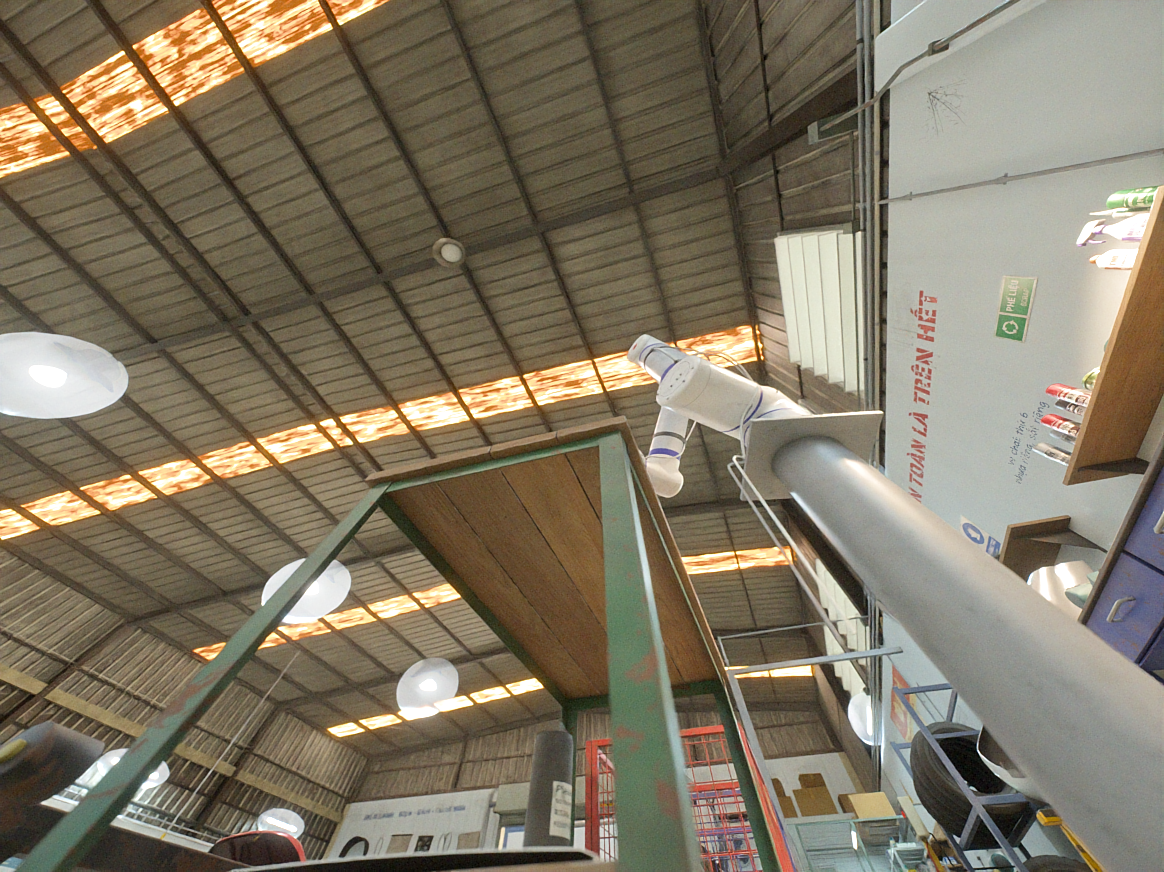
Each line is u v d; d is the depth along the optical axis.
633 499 0.610
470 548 1.005
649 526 0.966
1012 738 0.331
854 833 6.503
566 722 1.366
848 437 0.743
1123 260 1.260
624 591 0.431
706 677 1.355
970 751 3.078
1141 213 1.230
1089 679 0.318
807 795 8.187
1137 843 0.257
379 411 7.419
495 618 1.159
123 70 4.850
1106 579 1.117
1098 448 1.527
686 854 0.238
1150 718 0.290
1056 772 0.300
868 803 6.570
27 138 5.232
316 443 7.864
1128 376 1.365
